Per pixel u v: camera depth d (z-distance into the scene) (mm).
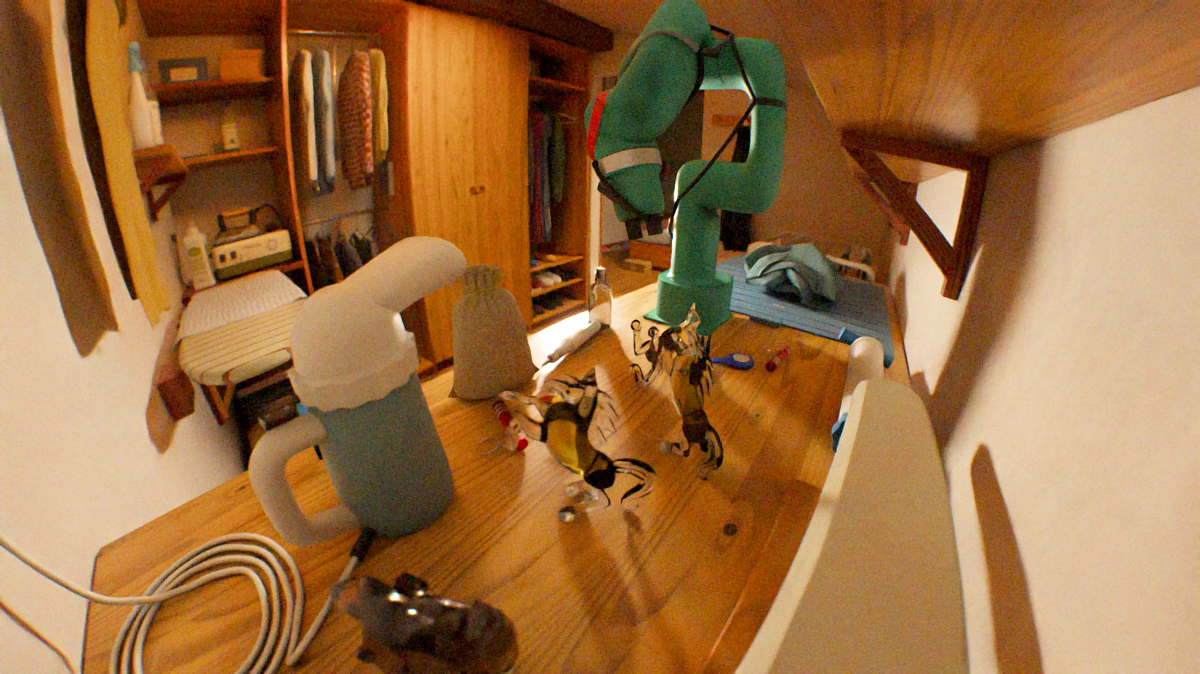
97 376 257
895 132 310
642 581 241
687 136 5560
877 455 198
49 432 143
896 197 364
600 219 3052
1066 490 102
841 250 1957
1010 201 225
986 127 190
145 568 161
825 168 1836
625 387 478
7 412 100
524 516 292
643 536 278
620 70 402
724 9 955
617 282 4063
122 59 436
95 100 174
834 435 346
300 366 195
